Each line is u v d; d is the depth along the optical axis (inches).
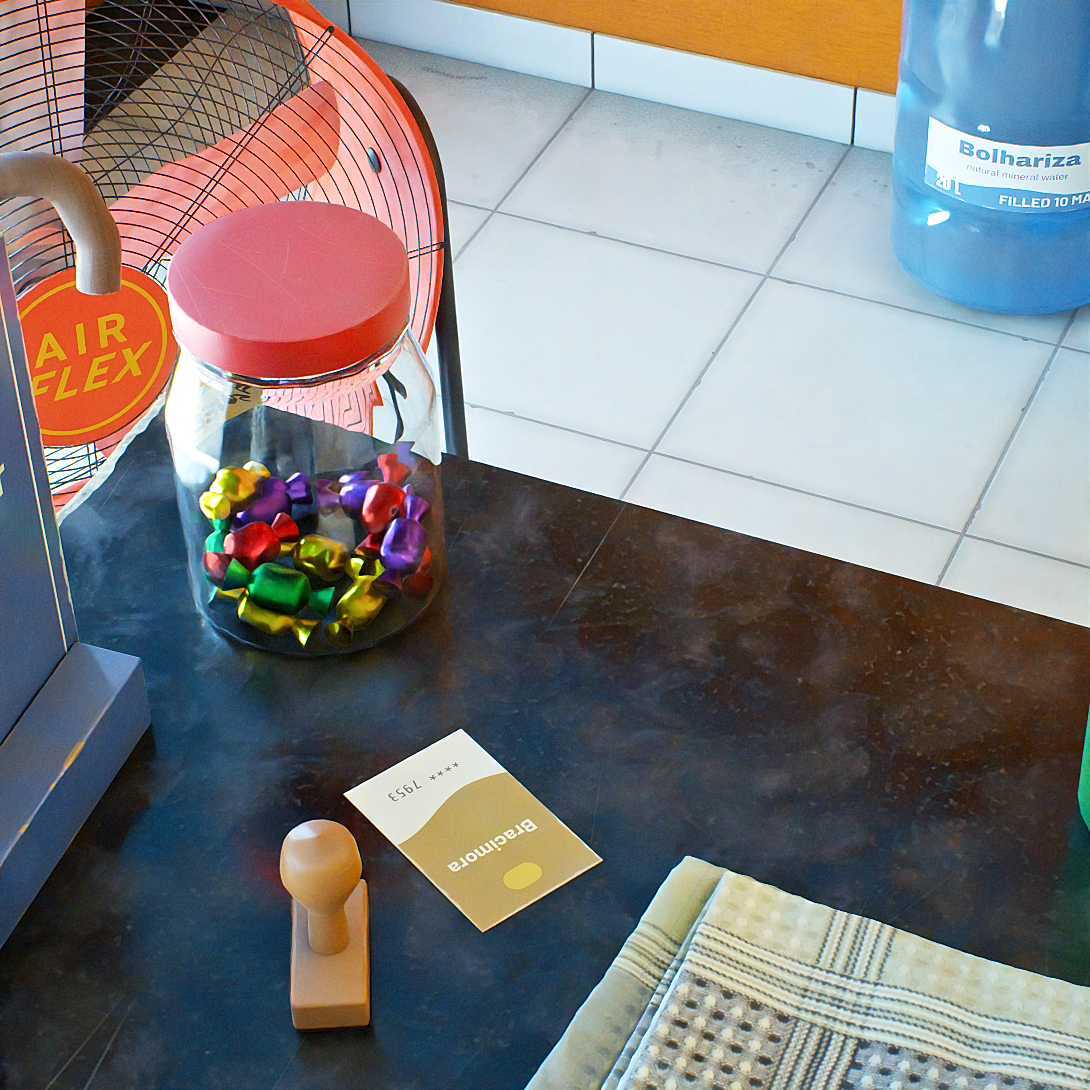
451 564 43.56
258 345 38.26
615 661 41.80
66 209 63.22
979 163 107.16
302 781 40.06
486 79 127.39
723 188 120.17
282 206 40.66
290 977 36.62
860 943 36.58
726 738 40.51
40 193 62.91
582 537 43.97
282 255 39.71
